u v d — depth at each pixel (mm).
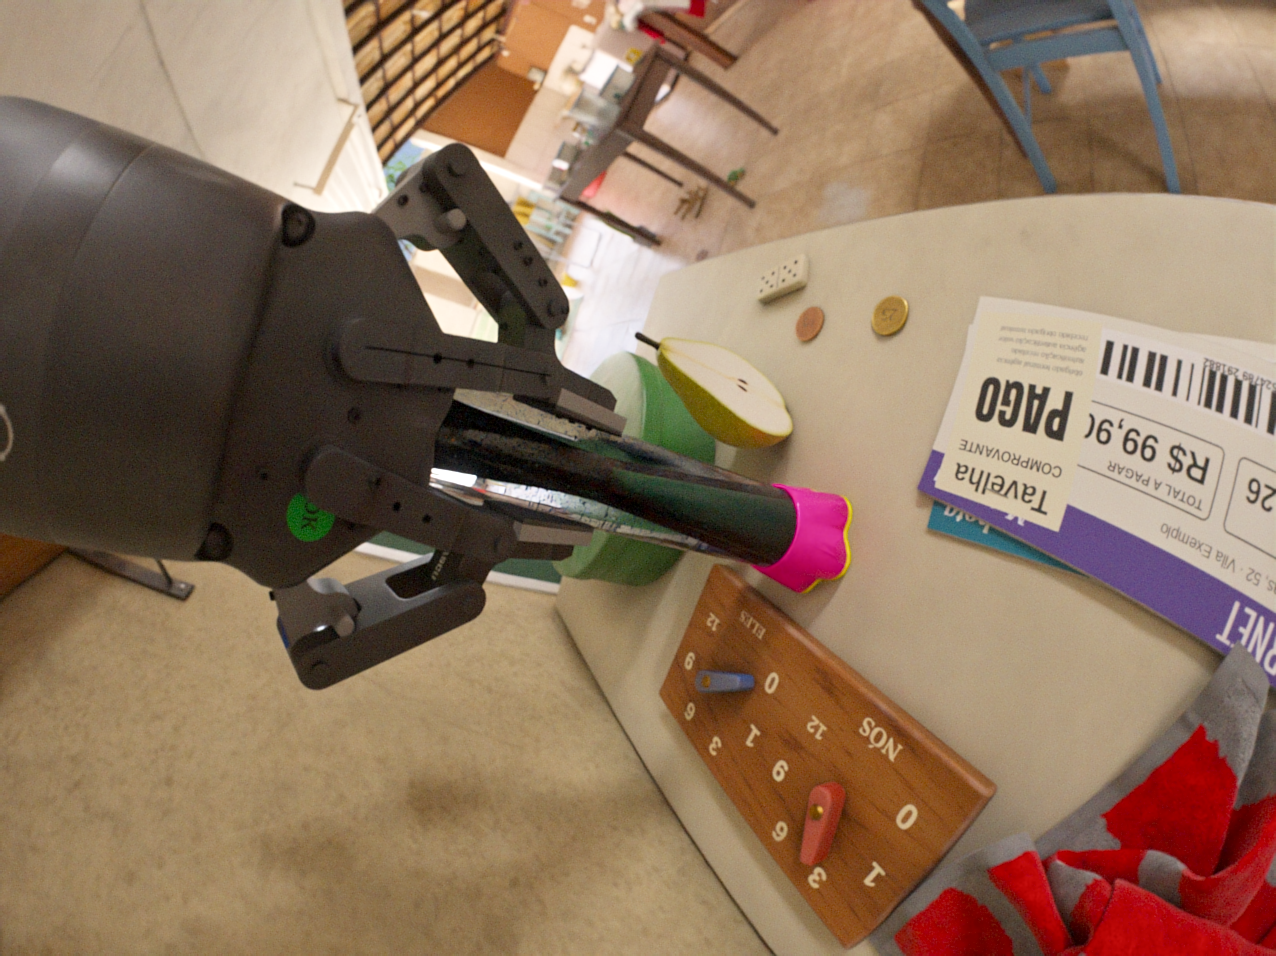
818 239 293
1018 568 146
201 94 891
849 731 181
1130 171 540
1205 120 296
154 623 207
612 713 396
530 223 6782
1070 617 122
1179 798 58
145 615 206
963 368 181
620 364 373
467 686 353
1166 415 96
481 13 3274
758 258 354
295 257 67
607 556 331
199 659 213
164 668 184
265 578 77
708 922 199
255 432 70
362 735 247
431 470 109
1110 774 89
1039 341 147
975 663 152
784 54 2055
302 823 161
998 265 171
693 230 2519
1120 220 112
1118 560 108
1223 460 74
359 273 79
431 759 258
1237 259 62
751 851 217
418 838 194
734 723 243
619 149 1840
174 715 161
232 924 86
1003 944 85
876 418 227
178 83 709
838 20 1632
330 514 88
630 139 1708
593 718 378
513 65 4543
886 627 195
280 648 278
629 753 346
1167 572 89
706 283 421
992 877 94
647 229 2978
